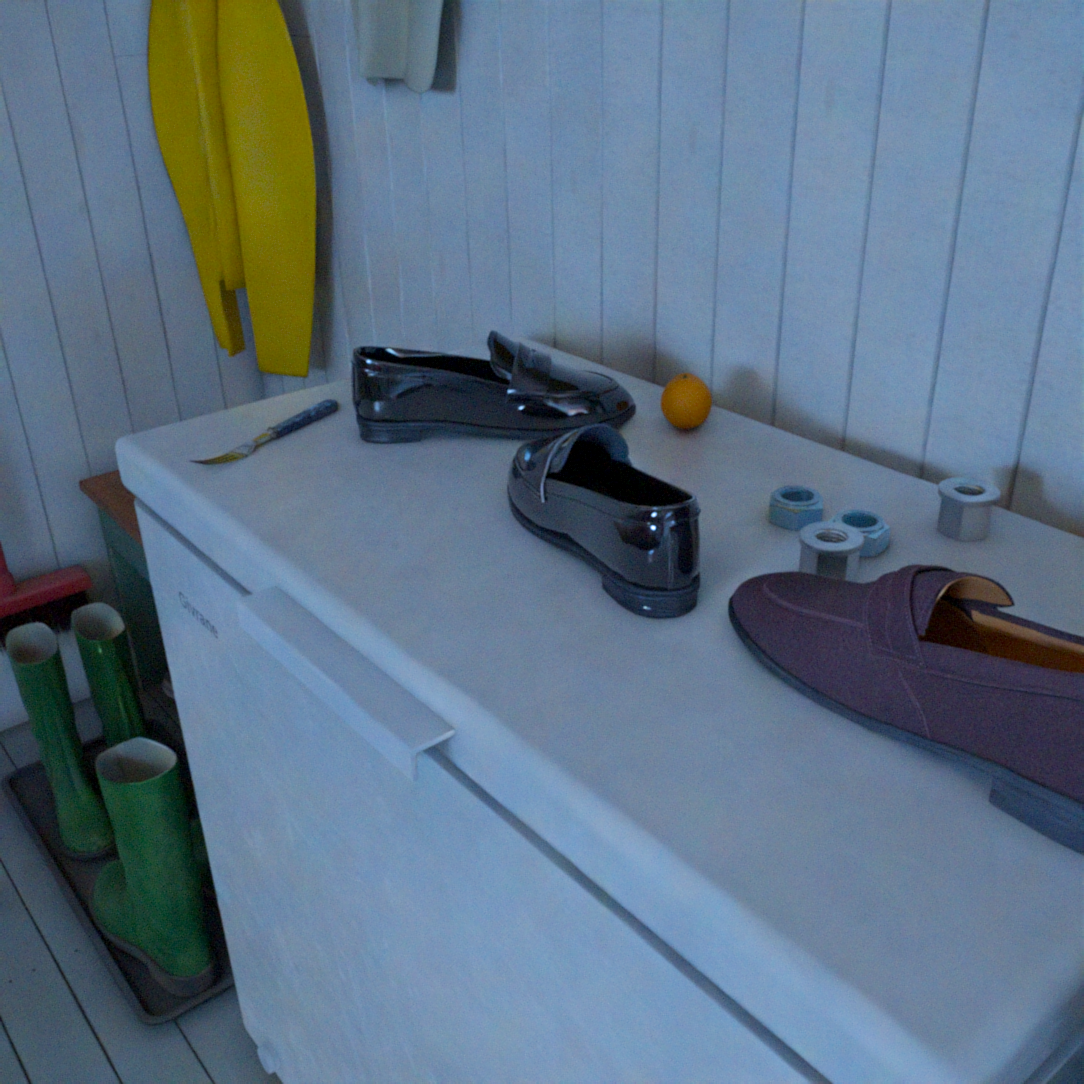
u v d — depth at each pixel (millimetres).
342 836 942
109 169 1882
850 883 556
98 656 1814
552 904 683
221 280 1862
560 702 695
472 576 839
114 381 2011
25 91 1765
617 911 631
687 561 759
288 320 1826
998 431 983
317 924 1074
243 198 1740
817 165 1045
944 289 983
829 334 1093
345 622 795
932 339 1007
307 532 909
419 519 926
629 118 1213
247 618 843
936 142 946
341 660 775
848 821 595
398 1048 998
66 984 1578
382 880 899
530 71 1314
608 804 612
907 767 633
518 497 904
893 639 635
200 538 980
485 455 1041
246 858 1201
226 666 1048
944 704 615
